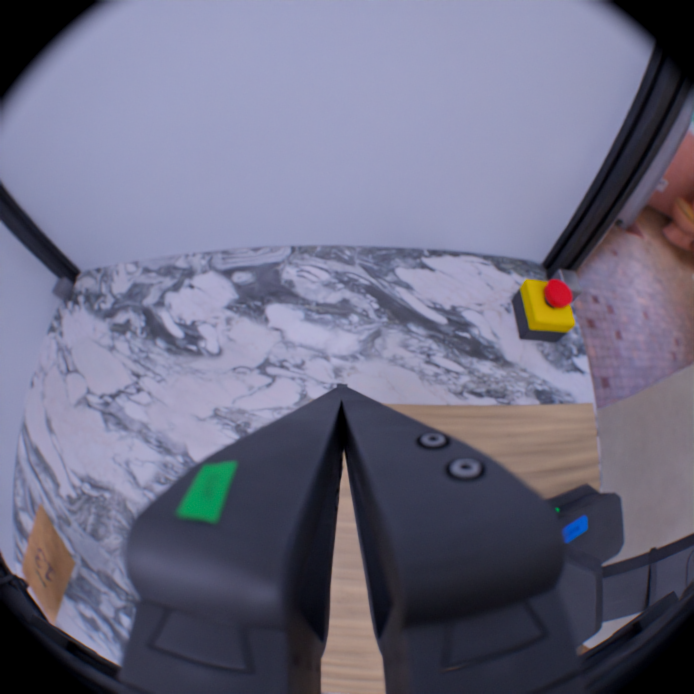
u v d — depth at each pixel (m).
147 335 0.406
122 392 0.368
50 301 0.432
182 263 0.462
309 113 0.251
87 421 0.348
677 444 0.448
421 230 0.410
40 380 0.382
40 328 0.408
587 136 0.212
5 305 0.302
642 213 1.784
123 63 0.145
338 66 0.199
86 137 0.216
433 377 0.362
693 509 0.315
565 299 0.311
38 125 0.158
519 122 0.228
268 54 0.182
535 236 0.383
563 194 0.300
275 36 0.164
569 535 0.215
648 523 0.459
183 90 0.203
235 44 0.165
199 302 0.424
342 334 0.391
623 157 0.194
